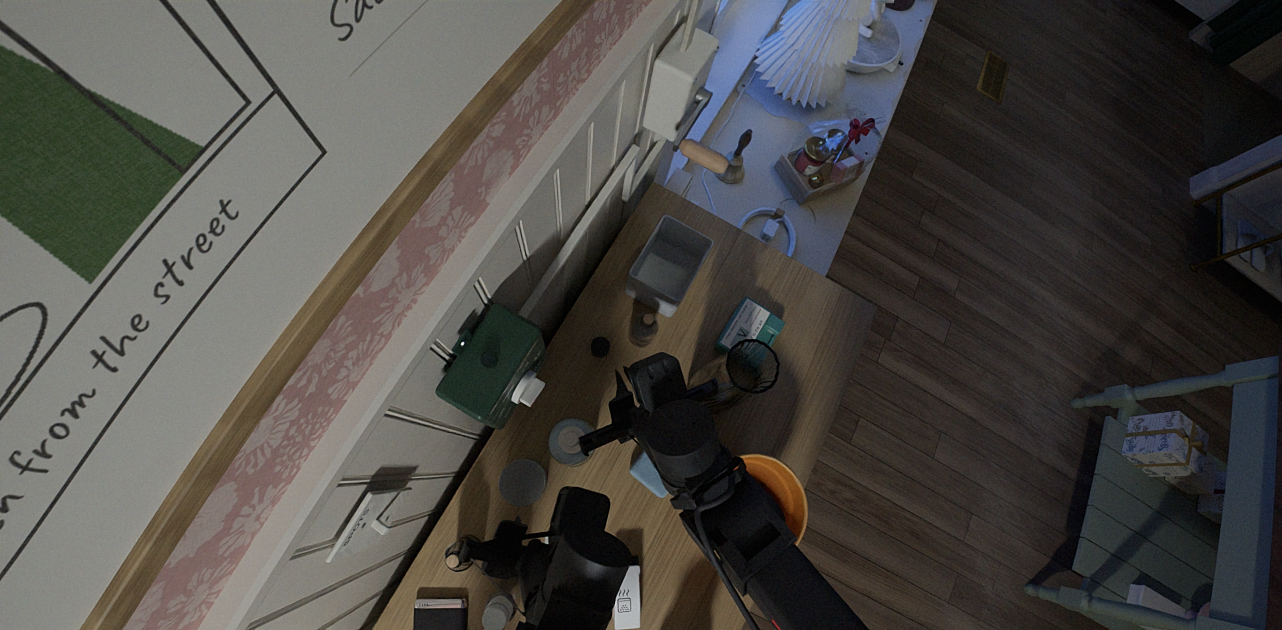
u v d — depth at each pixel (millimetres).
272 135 161
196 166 140
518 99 335
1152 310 2006
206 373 186
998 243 1996
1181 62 2612
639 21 453
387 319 328
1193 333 2002
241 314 189
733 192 1219
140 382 157
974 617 1551
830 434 1684
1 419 116
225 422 205
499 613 522
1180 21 2756
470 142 275
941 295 1889
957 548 1613
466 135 268
